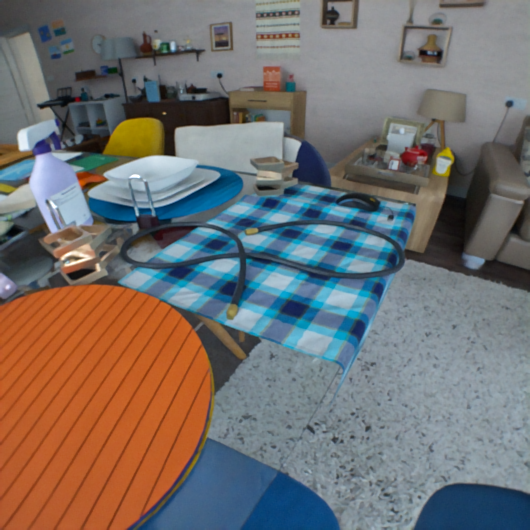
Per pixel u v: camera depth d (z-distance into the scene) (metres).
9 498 0.209
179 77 2.936
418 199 1.512
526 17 1.473
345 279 0.481
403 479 0.766
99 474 0.232
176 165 0.792
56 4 2.908
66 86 3.755
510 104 1.786
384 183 1.553
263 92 2.402
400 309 1.362
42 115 4.858
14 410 0.278
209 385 0.316
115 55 2.676
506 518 0.194
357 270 0.499
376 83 2.186
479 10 1.545
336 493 0.750
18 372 0.319
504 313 1.305
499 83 1.759
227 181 0.820
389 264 0.509
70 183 0.554
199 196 0.742
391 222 0.628
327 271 0.483
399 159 1.623
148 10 2.524
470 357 1.118
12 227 0.644
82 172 0.891
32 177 0.496
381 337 1.229
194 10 2.358
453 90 1.948
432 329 1.256
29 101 4.446
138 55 2.948
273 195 0.743
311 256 0.533
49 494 0.214
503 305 1.360
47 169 0.502
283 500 0.425
